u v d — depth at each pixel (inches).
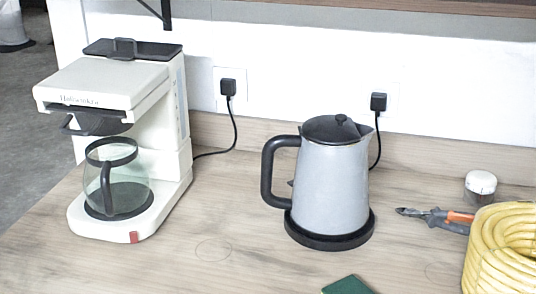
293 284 39.97
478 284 36.27
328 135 40.67
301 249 43.29
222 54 53.38
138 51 44.59
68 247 43.83
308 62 51.47
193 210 47.91
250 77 53.68
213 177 52.43
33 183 118.17
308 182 41.93
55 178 119.78
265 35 51.40
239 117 55.24
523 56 46.33
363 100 51.33
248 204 48.58
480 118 49.58
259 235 44.85
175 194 47.90
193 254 42.93
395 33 48.23
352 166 40.98
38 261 42.44
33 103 153.15
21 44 192.21
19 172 122.07
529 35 45.49
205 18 52.20
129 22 54.46
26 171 122.39
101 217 44.31
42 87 39.81
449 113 50.12
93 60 44.30
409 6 37.28
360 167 41.53
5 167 123.97
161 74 42.58
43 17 224.47
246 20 51.24
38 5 230.73
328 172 40.89
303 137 41.54
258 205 48.43
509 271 33.82
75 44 56.62
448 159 51.32
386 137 51.96
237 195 49.80
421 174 52.46
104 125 40.92
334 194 41.46
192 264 41.94
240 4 50.71
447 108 49.96
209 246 43.73
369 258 42.29
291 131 54.29
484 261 35.57
